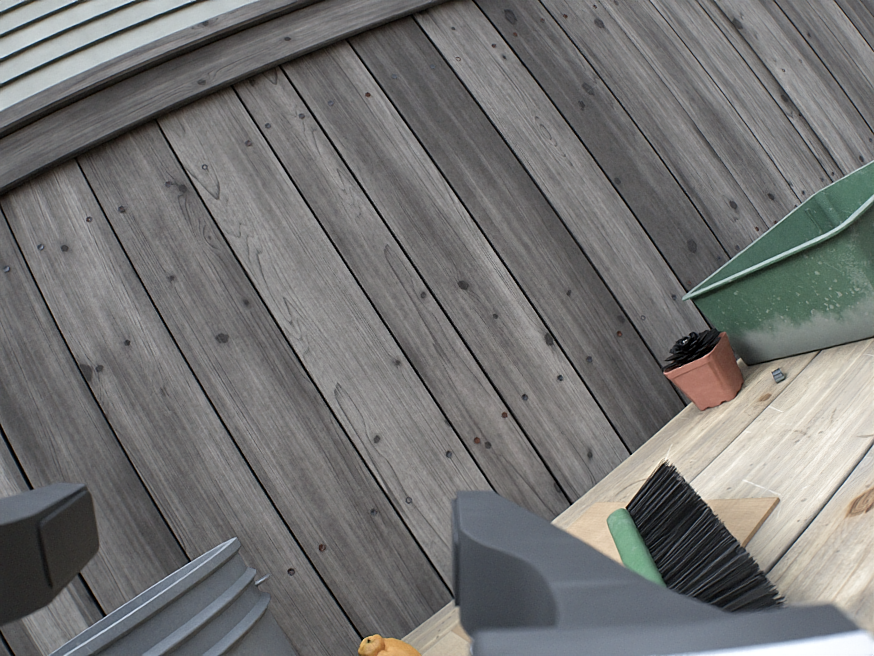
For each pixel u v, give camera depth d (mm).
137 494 726
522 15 1074
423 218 917
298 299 839
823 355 682
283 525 759
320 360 824
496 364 884
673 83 1122
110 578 691
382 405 829
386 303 868
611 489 748
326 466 792
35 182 791
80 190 804
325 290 852
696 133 1100
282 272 843
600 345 933
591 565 85
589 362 922
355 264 872
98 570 690
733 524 468
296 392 807
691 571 360
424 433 833
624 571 83
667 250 1011
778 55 1209
